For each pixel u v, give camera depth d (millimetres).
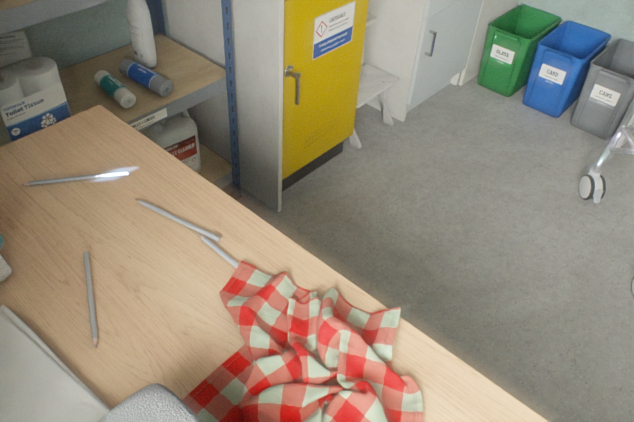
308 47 1857
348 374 699
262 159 2059
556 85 2660
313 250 2029
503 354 1749
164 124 1911
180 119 1943
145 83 1717
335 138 2284
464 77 2917
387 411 681
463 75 2903
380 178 2348
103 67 1830
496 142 2583
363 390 669
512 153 2526
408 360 744
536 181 2388
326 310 740
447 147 2534
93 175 972
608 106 2542
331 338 720
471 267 2008
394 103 2643
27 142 1041
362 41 2084
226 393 695
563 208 2269
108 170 995
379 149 2496
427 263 2011
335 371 698
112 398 683
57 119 1507
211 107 2122
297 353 708
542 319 1856
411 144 2537
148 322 766
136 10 1701
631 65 2728
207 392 694
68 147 1037
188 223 899
